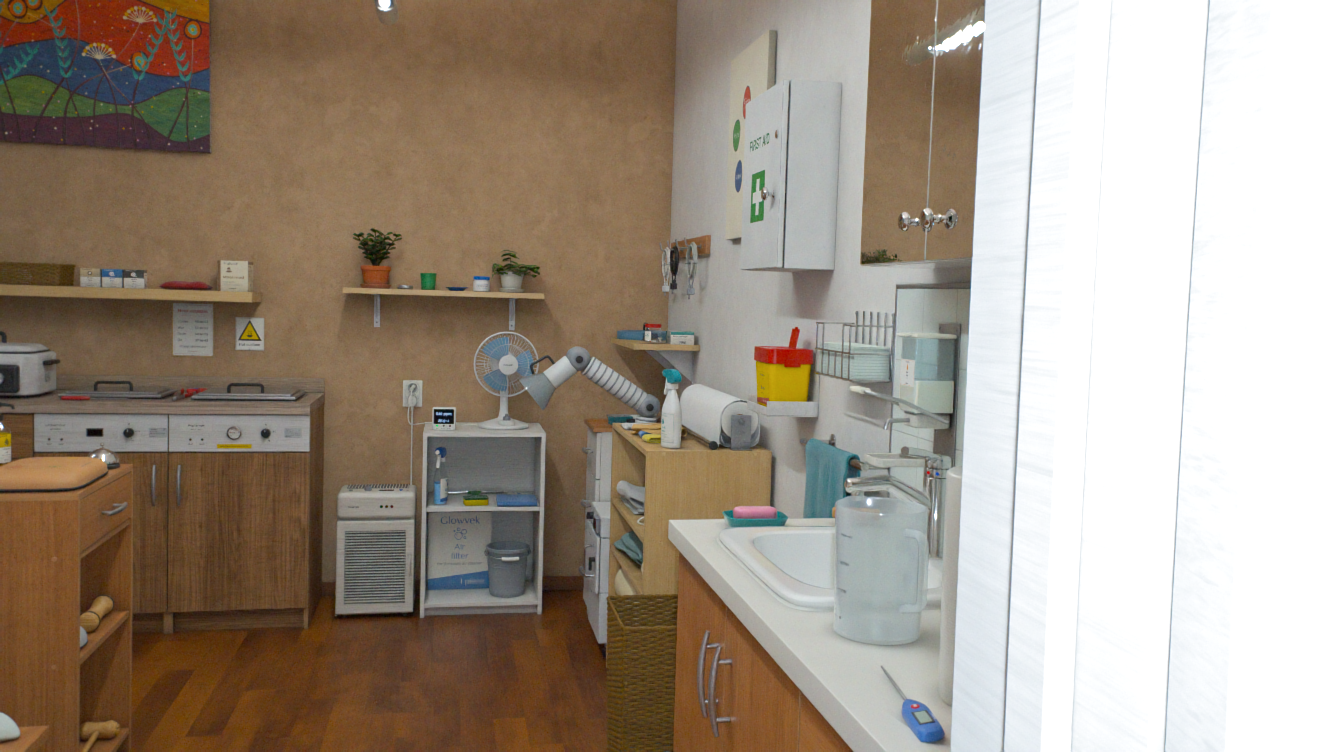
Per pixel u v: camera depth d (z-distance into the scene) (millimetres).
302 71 4554
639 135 4842
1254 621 313
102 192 4440
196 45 4440
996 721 463
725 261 3899
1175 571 351
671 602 3153
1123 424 379
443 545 4632
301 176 4580
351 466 4698
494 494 4737
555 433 4858
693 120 4465
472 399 4778
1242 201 316
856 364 2380
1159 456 360
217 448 4126
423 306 4711
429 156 4674
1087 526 399
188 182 4498
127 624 3066
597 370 3983
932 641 1488
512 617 4464
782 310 3214
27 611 2612
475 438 4773
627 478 3858
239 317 4568
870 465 2378
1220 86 332
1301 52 304
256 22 4508
